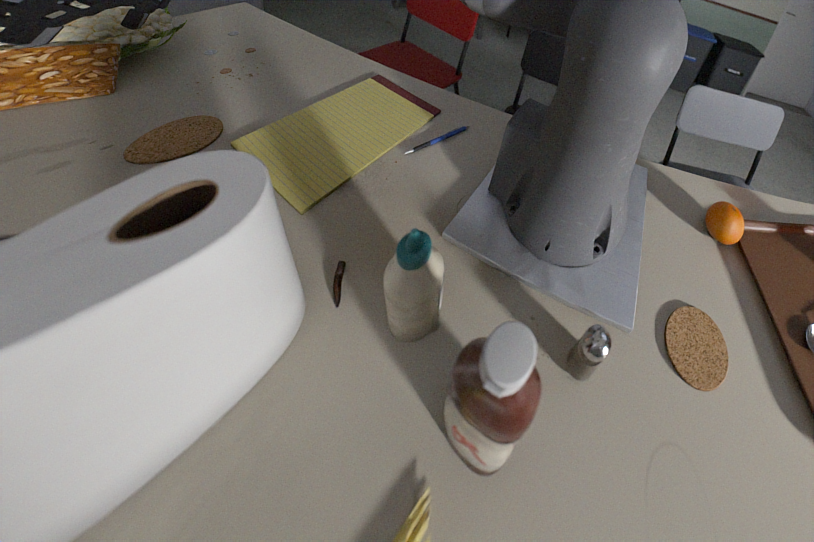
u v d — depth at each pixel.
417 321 0.240
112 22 0.390
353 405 0.200
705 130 0.997
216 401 0.176
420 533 0.166
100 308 0.118
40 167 0.283
